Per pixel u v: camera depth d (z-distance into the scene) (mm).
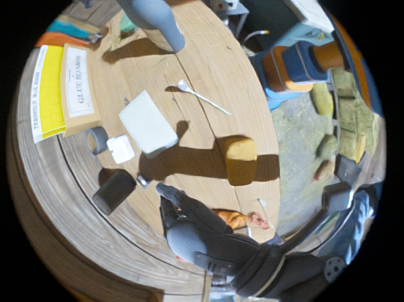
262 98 188
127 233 290
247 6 266
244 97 194
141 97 204
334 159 886
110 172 321
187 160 259
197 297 262
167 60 183
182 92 207
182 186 289
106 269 112
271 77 416
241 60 165
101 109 239
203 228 84
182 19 134
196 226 88
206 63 178
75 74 133
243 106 201
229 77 184
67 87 117
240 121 212
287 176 1139
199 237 77
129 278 148
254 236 364
